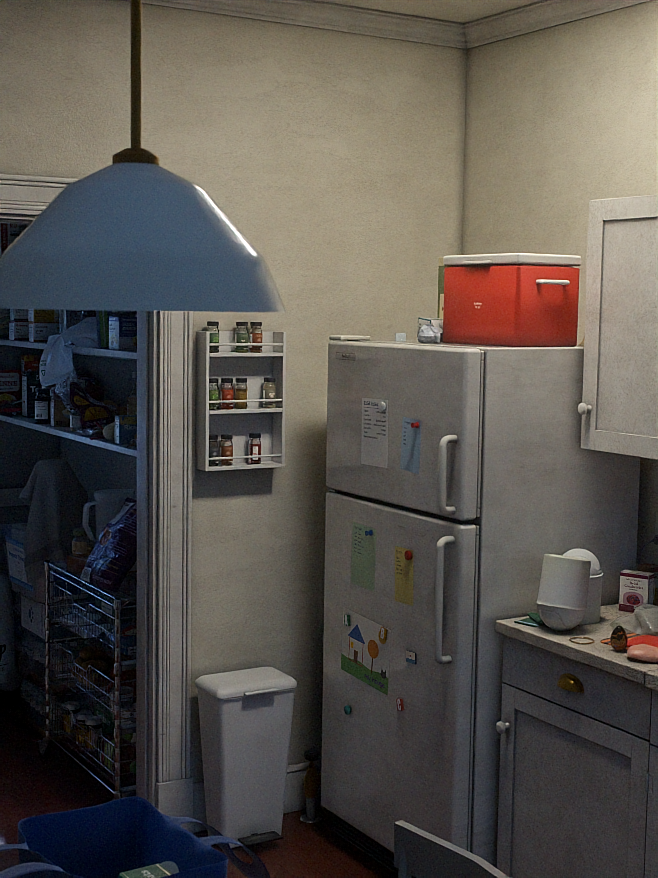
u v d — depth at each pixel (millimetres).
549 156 4440
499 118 4661
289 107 4456
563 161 4381
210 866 1895
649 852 3318
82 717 5004
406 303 4777
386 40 4629
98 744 4726
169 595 4379
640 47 4058
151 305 1312
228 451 4390
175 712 4432
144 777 4458
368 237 4667
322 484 4664
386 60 4637
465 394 3685
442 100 4775
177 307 1320
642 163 4069
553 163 4424
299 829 4553
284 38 4422
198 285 1337
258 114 4399
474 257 3959
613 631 3459
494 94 4680
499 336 3877
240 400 4379
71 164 4084
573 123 4332
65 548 5372
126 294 1311
